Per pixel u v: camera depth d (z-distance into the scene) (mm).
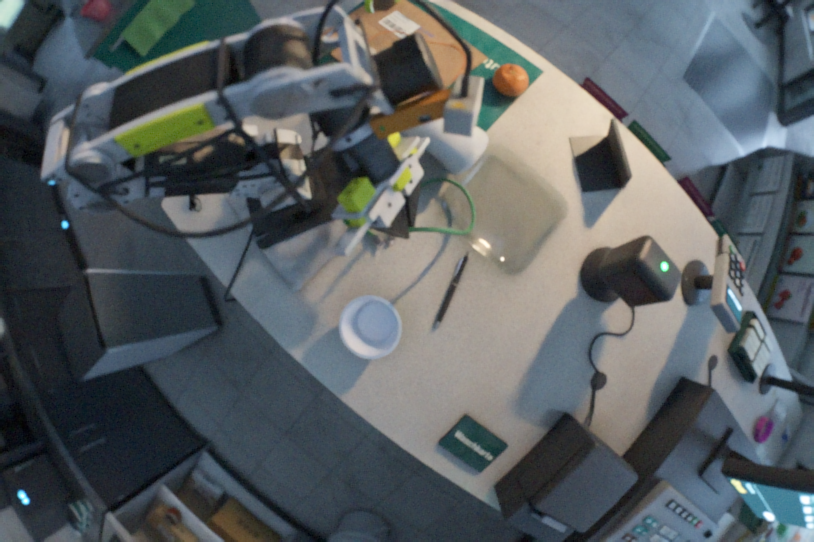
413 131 454
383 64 250
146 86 165
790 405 540
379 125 301
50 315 906
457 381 545
